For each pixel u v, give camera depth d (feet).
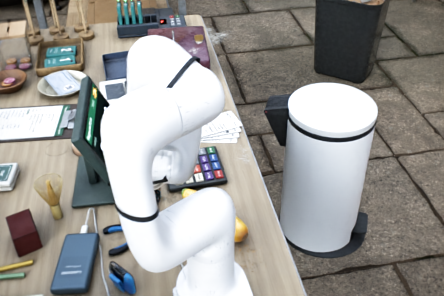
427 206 7.167
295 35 11.585
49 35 6.162
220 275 2.703
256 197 3.839
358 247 6.578
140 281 3.247
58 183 3.624
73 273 3.216
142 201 2.116
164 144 2.111
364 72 9.684
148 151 2.039
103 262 3.375
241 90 9.766
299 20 12.227
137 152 2.009
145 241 2.231
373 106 5.699
